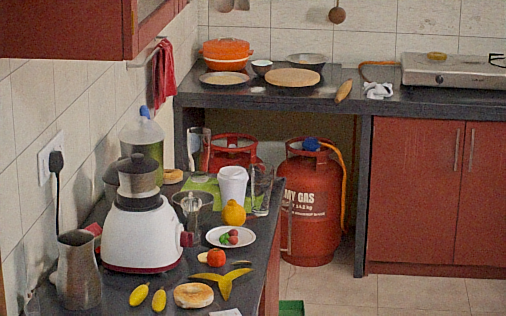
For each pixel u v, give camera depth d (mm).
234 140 4373
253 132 4637
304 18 4410
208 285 2314
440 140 3917
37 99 2252
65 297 2172
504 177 3931
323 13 4390
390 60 4420
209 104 3967
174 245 2351
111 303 2220
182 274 2369
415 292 4040
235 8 4396
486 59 4114
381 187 4020
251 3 4420
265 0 4406
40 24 1909
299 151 4123
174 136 4065
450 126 3891
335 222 4223
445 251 4078
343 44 4426
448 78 3919
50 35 1914
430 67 3958
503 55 4030
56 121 2410
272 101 3924
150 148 2772
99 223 2667
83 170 2681
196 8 4437
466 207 3998
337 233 4259
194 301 2190
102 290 2282
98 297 2204
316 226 4179
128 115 3195
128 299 2240
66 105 2489
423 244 4080
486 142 3892
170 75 3436
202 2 4449
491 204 3979
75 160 2597
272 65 4213
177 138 4066
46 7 1895
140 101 3365
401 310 3888
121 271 2340
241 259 2454
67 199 2537
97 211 2749
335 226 4231
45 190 2346
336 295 4020
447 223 4034
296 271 4240
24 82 2154
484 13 4286
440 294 4019
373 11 4355
